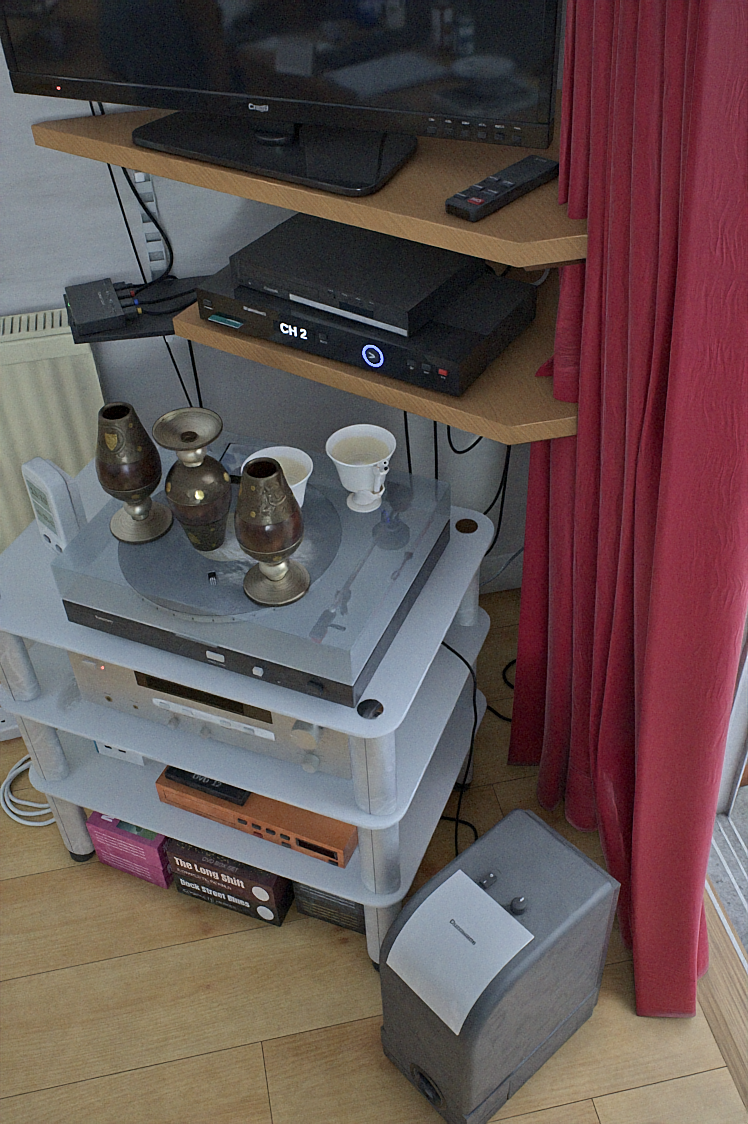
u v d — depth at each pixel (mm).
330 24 1309
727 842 1929
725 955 1777
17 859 1967
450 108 1323
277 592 1351
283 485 1261
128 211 1720
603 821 1716
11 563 1613
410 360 1466
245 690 1414
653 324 1188
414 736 1592
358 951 1813
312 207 1386
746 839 1932
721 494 1216
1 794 2053
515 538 2344
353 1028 1718
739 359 1117
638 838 1573
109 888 1917
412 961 1430
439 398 1474
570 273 1335
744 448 1177
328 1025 1724
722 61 950
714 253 1056
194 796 1701
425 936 1427
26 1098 1660
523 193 1339
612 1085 1640
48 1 1420
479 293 1559
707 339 1111
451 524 1637
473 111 1315
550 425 1432
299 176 1380
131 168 1520
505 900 1442
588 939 1490
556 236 1262
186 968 1803
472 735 1786
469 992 1376
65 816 1868
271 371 1958
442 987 1398
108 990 1780
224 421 2006
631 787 1699
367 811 1496
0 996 1780
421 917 1439
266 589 1354
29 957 1828
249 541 1283
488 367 1524
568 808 1951
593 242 1256
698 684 1386
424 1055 1526
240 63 1381
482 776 2059
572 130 1245
